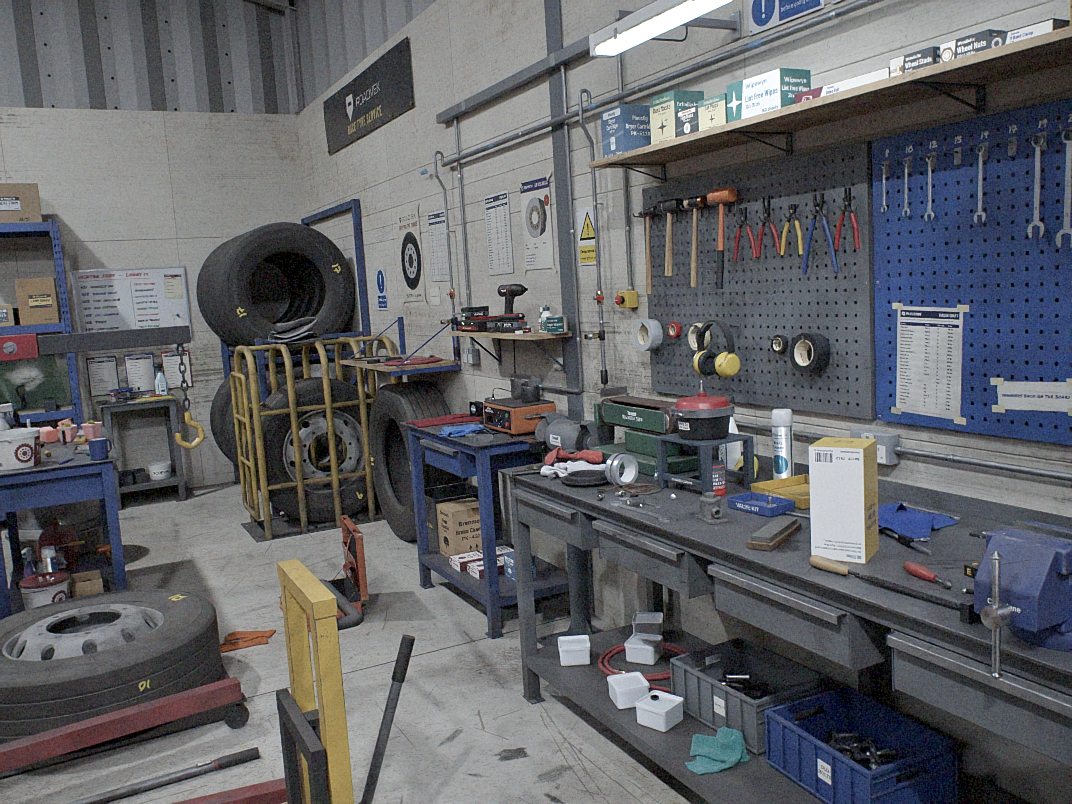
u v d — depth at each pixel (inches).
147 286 307.10
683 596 146.79
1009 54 77.34
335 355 268.68
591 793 113.48
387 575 206.23
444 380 228.24
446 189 213.52
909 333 100.83
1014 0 87.05
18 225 266.92
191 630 144.48
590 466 133.05
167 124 306.27
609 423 139.26
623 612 163.95
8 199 269.35
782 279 118.76
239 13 315.92
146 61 303.25
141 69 302.75
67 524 221.08
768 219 116.86
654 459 127.64
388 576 205.45
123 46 301.10
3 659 136.76
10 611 165.02
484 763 122.24
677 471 126.63
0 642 145.26
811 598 82.70
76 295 297.67
